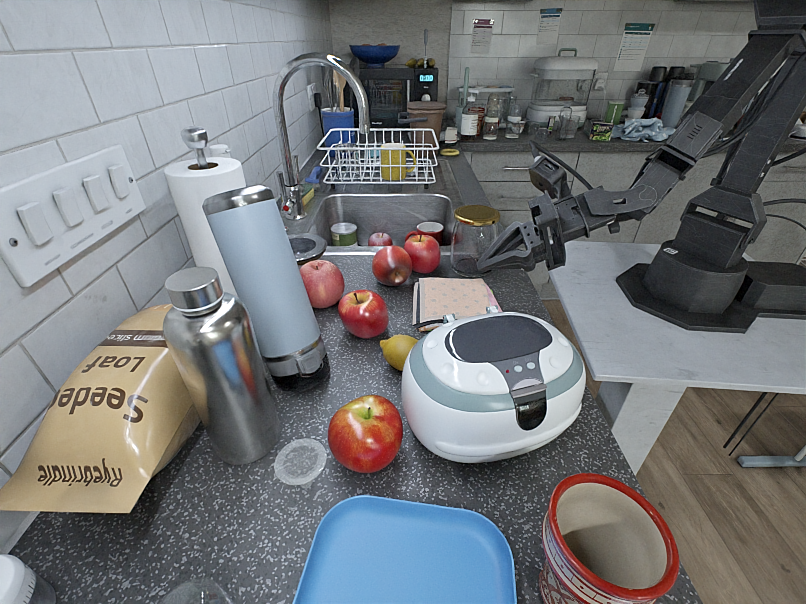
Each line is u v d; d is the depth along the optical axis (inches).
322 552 13.73
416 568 13.43
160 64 22.96
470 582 13.09
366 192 45.87
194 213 21.06
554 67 72.36
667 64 82.38
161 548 14.01
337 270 25.80
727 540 47.83
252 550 13.97
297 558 13.76
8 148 14.09
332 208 45.57
